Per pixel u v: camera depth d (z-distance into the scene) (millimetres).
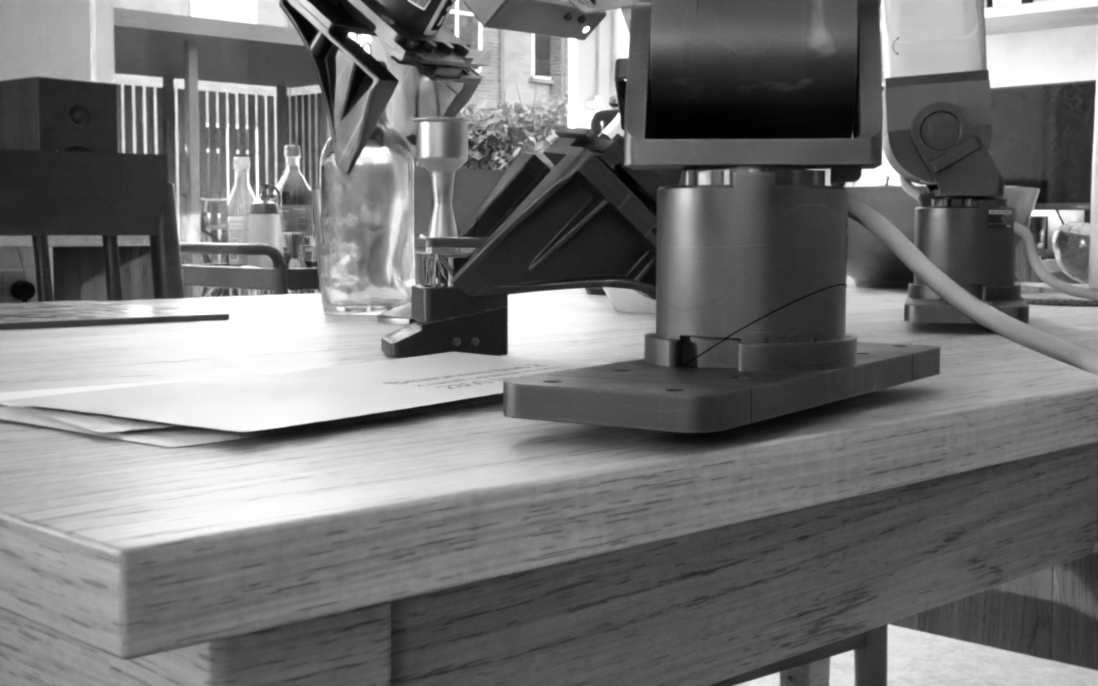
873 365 489
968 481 622
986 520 635
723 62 472
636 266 694
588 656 460
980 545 632
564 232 677
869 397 528
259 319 958
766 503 419
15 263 2849
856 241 1449
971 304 481
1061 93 3685
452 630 419
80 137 2611
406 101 1048
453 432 435
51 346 740
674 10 474
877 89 468
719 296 459
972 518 626
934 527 604
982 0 958
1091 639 1625
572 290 1410
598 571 461
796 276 458
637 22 490
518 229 675
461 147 931
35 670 446
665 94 479
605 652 466
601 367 467
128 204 1358
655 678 484
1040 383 577
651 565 479
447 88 1031
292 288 2744
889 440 463
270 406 460
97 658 417
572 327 891
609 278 686
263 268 2753
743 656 517
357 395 490
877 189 1414
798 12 469
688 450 401
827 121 481
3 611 459
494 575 346
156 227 1377
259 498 329
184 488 341
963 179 894
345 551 314
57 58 2886
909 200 1407
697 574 496
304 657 369
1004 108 3802
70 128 2595
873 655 1508
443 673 418
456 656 421
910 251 497
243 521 303
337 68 983
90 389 518
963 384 573
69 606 292
